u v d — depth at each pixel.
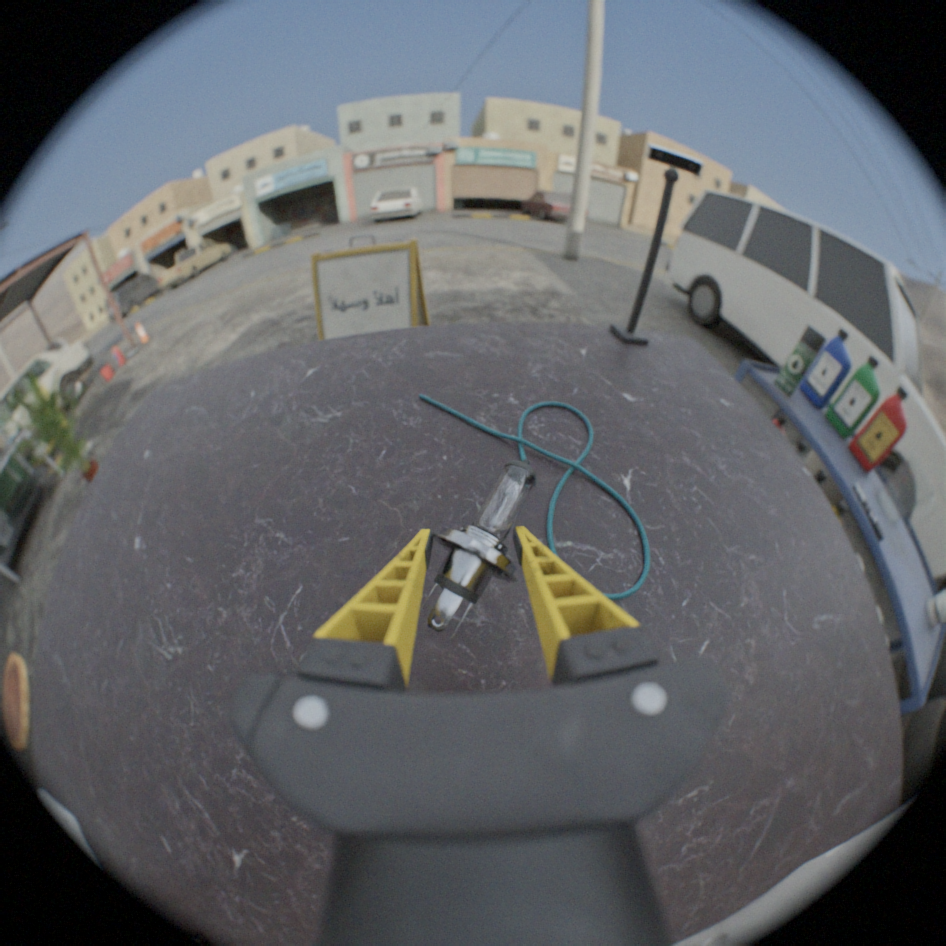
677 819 0.091
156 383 2.091
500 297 2.804
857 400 0.355
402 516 0.260
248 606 0.197
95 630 0.132
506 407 0.354
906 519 0.241
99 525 0.215
